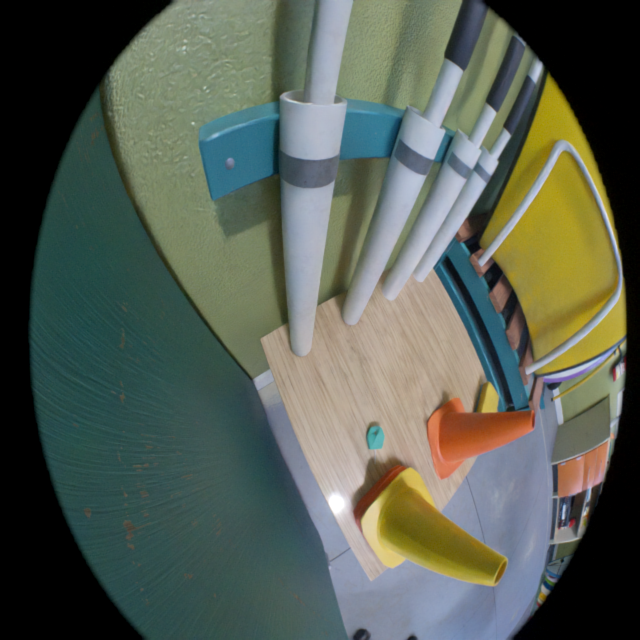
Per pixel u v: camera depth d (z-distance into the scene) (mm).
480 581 63
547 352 290
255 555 107
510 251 356
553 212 164
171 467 72
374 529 248
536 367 305
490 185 445
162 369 100
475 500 588
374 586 449
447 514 567
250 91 91
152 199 100
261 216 201
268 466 310
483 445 242
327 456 328
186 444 99
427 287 491
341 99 83
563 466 463
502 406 452
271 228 223
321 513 544
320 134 86
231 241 200
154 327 102
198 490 88
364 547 274
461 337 458
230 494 129
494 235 395
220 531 86
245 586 69
